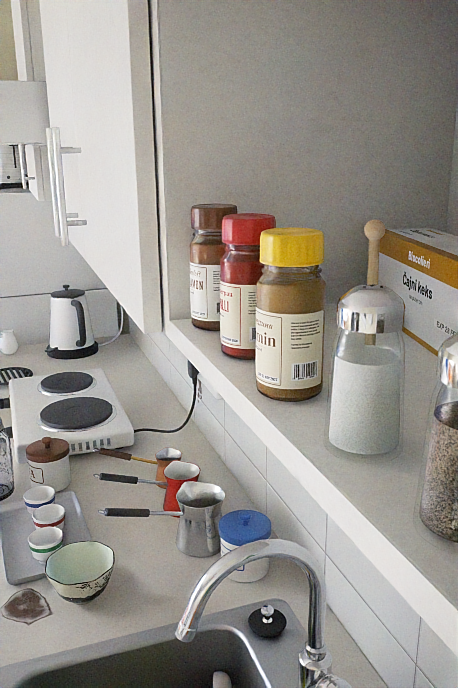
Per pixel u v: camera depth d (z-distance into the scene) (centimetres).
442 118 62.3
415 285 51.4
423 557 25.6
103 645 98.4
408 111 60.9
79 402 169.6
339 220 61.7
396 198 63.1
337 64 57.2
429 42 59.6
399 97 60.1
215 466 151.8
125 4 52.4
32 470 140.0
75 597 104.0
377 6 57.0
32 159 190.0
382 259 58.1
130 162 57.4
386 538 26.8
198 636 101.7
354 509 29.1
